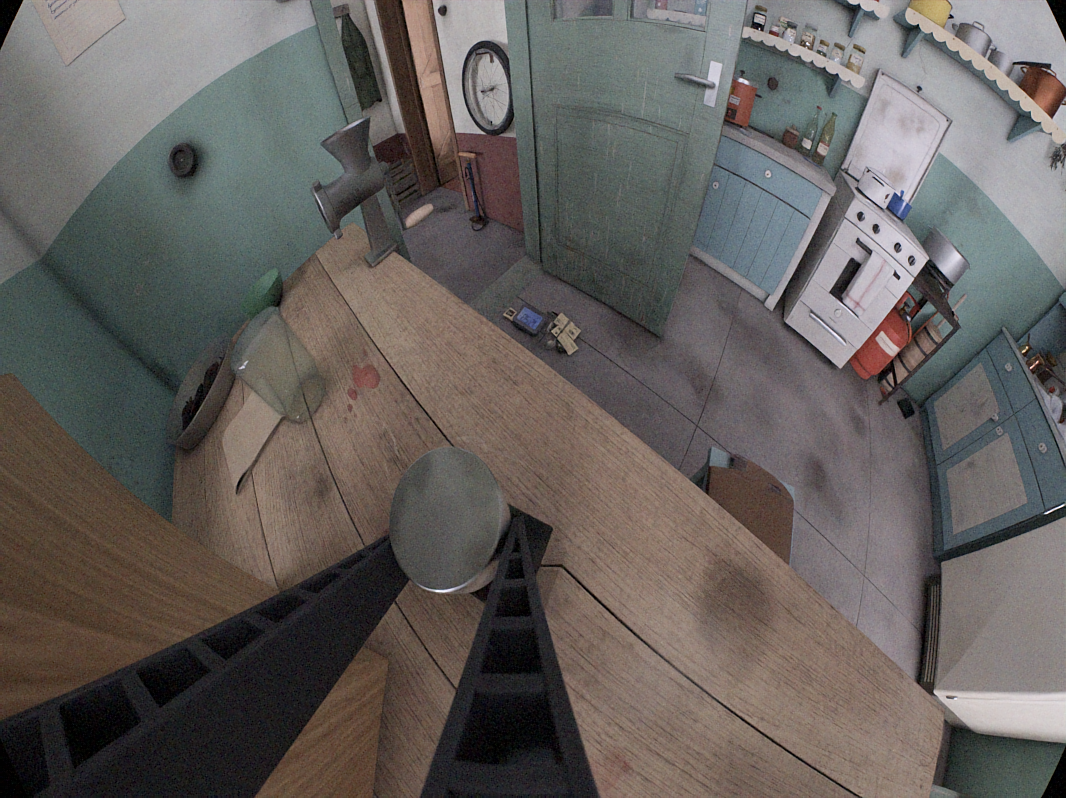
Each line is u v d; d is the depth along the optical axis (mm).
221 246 400
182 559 80
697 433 1088
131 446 202
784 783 92
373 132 1953
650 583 210
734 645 170
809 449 972
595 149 955
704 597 196
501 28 957
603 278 1373
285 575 218
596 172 1023
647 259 1128
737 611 184
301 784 59
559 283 1597
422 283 431
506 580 57
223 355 392
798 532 813
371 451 290
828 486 869
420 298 412
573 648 191
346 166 350
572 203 1210
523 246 1820
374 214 440
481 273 1705
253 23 212
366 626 57
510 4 714
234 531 238
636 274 1224
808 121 867
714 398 1160
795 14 559
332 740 93
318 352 381
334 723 98
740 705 143
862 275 747
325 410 323
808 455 959
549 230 1413
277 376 368
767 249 1226
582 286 1513
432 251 1910
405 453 287
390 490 267
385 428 304
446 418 304
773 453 995
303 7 271
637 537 231
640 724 153
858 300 813
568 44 707
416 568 71
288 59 320
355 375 346
